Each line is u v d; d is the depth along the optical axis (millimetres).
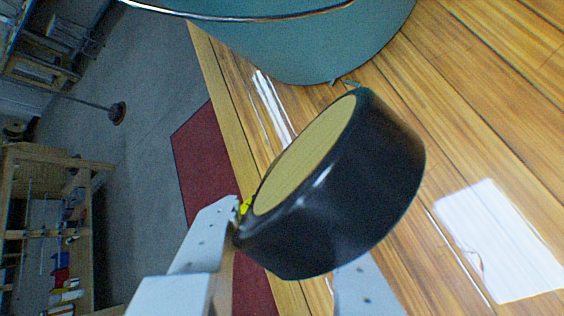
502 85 194
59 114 4099
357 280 70
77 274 2100
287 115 306
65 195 2618
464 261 186
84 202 2308
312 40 206
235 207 109
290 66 246
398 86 238
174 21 2473
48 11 3471
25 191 2431
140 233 2075
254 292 1340
